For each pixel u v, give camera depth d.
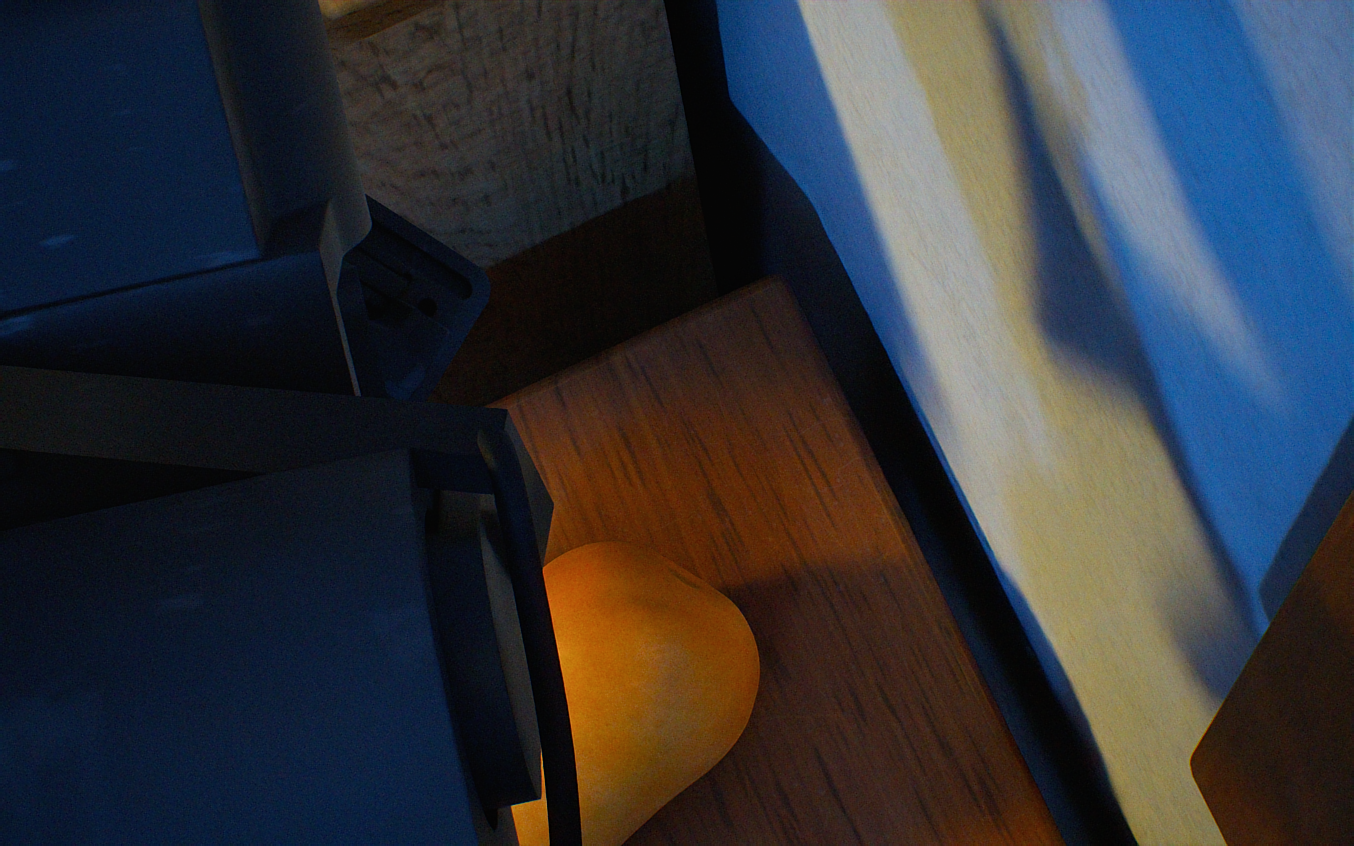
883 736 0.952
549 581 0.912
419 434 0.429
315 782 0.406
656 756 0.902
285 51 0.471
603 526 0.971
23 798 0.406
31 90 0.444
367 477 0.421
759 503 0.969
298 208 0.473
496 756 0.419
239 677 0.406
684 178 1.075
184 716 0.406
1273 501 0.565
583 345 1.196
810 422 0.974
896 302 0.931
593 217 1.071
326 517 0.416
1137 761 0.876
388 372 0.594
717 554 0.967
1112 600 0.791
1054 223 0.645
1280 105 0.447
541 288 1.115
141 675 0.407
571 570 0.911
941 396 0.928
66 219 0.449
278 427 0.435
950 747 0.951
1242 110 0.468
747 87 1.047
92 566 0.416
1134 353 0.626
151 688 0.407
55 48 0.443
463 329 0.616
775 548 0.966
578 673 0.897
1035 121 0.618
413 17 0.861
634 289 1.161
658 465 0.974
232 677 0.406
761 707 0.956
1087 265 0.632
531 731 0.442
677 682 0.896
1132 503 0.703
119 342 0.452
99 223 0.449
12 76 0.443
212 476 0.458
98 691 0.407
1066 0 0.546
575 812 0.424
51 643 0.410
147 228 0.449
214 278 0.451
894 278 0.912
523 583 0.422
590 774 0.903
